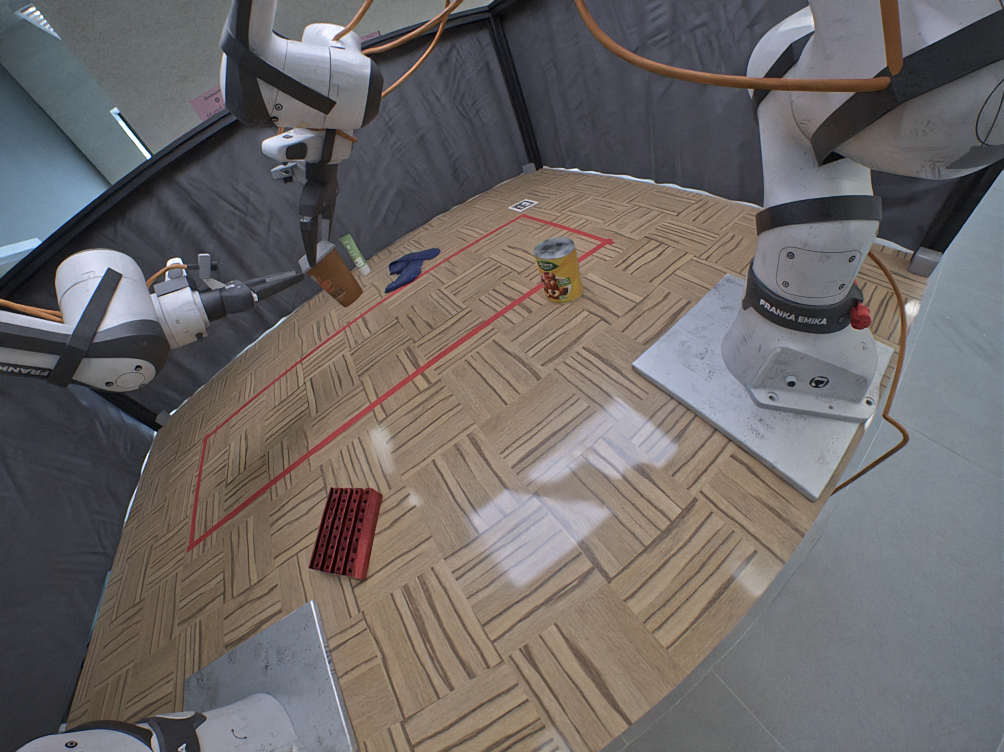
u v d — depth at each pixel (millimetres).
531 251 770
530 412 469
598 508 349
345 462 516
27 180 1532
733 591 239
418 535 393
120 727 146
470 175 1153
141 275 282
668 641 233
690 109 612
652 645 236
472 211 1094
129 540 560
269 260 935
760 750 489
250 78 217
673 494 327
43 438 514
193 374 936
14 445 448
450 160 1077
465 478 431
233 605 381
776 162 218
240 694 277
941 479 664
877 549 652
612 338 510
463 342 620
